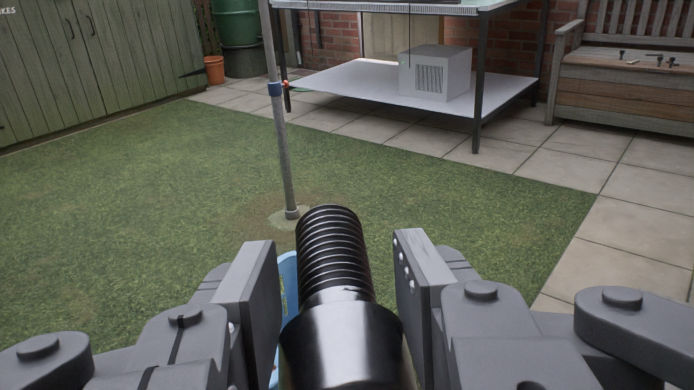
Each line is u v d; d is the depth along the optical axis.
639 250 1.978
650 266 1.883
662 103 2.808
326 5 3.136
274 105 2.094
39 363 0.061
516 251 2.025
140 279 2.014
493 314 0.065
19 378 0.058
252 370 0.081
